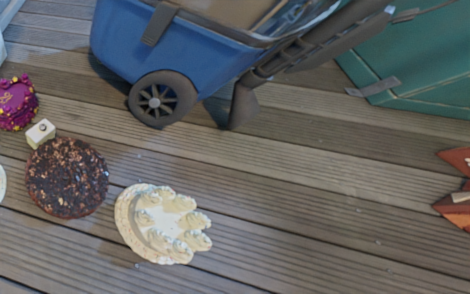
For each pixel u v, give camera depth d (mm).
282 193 386
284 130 465
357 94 515
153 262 331
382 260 324
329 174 405
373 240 339
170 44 328
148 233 307
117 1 363
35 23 759
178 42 316
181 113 373
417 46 449
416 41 452
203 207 378
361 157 430
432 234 342
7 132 483
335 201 376
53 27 740
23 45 680
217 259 330
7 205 388
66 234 357
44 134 398
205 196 387
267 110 498
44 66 616
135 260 333
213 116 492
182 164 425
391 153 426
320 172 407
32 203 388
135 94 443
